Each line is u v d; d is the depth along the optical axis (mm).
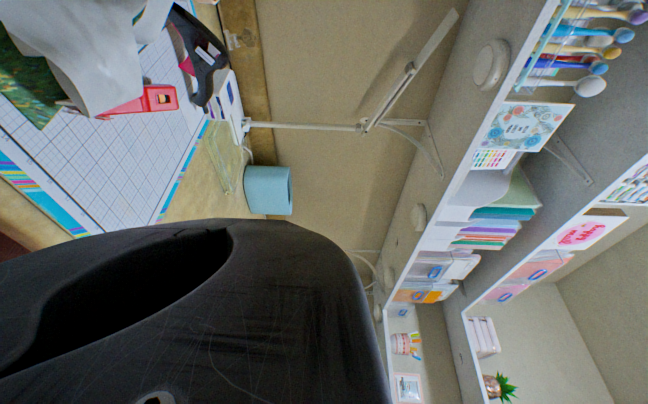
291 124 856
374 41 736
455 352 1489
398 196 1202
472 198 833
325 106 883
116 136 354
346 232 1421
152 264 62
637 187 756
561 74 790
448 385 1437
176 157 498
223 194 754
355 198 1218
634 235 1354
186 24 442
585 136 791
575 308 1651
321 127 857
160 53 439
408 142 983
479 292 1287
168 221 492
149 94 327
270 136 951
